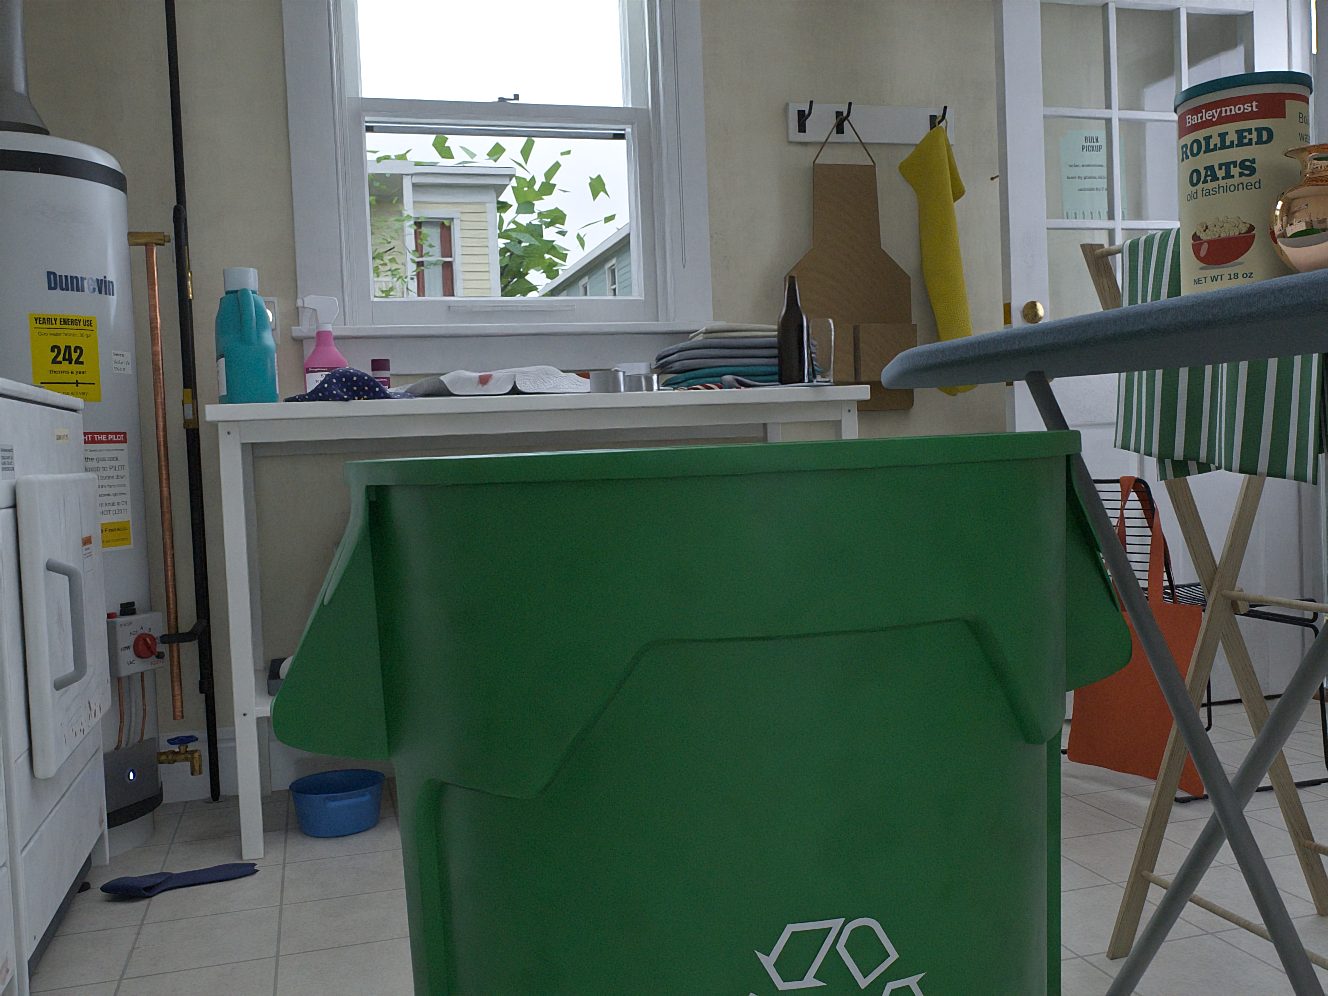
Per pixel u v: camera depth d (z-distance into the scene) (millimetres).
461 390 2735
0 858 1603
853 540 783
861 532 785
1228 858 2176
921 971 837
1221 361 1323
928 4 3335
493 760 834
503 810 853
